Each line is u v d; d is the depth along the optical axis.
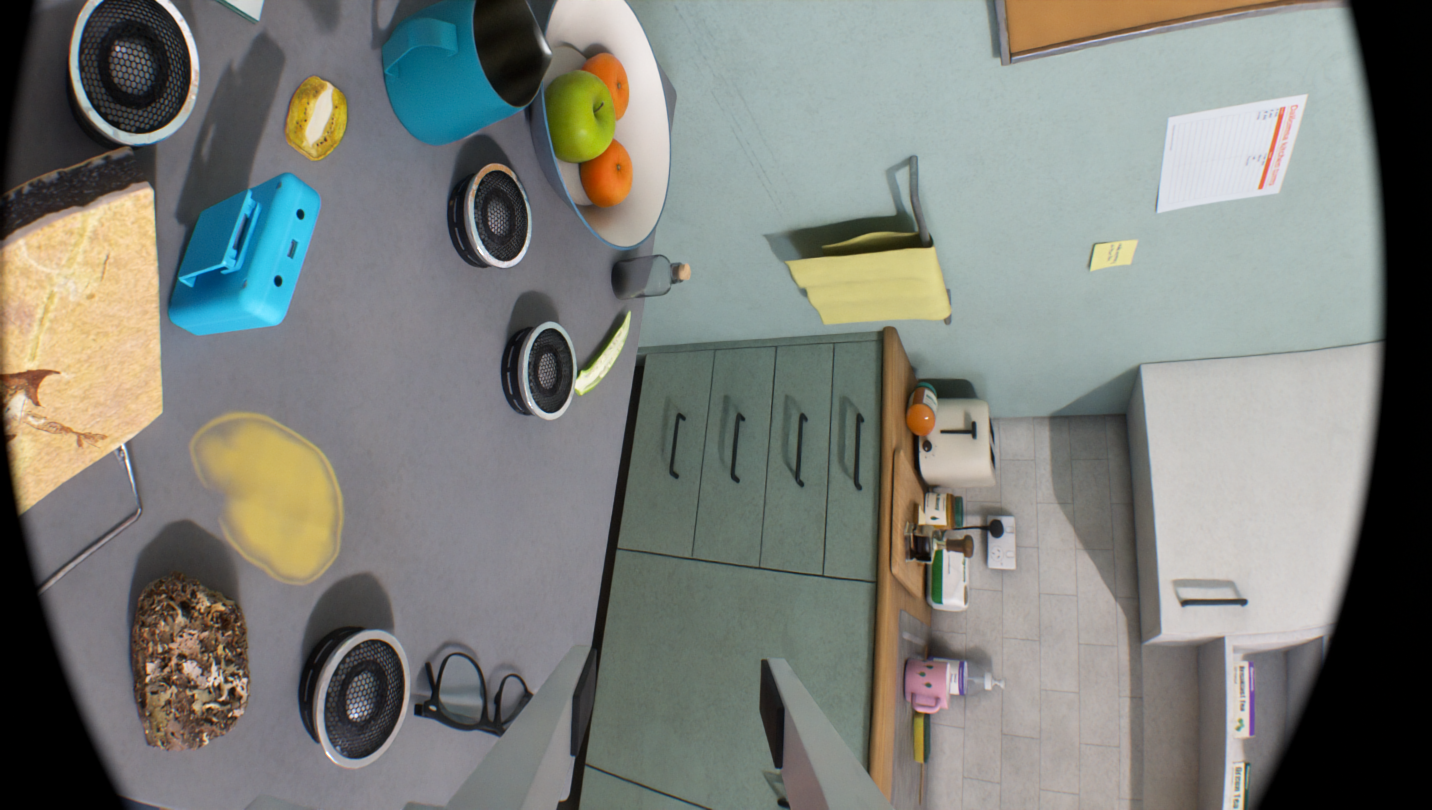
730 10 0.828
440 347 0.524
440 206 0.533
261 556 0.381
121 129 0.295
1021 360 1.501
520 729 0.125
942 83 0.861
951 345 1.502
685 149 1.080
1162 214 0.978
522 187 0.573
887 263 1.112
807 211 1.164
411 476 0.490
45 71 0.278
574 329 0.680
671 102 0.904
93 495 0.296
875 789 0.109
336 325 0.442
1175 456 1.297
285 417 0.404
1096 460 1.649
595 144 0.629
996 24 0.765
